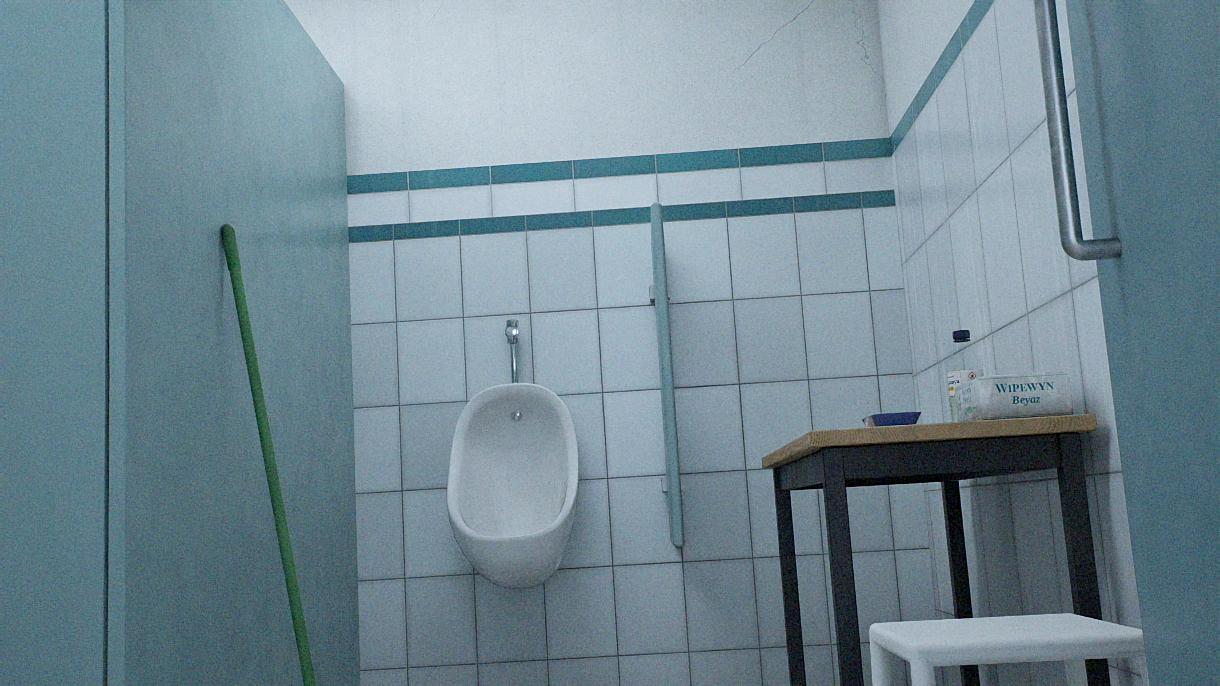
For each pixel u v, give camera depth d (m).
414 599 3.367
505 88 3.575
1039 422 1.982
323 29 3.627
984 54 2.535
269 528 2.633
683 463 3.389
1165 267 1.118
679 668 3.308
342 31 3.623
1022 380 2.032
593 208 3.510
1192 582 1.109
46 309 1.981
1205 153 1.020
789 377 3.411
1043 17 1.266
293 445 2.848
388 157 3.560
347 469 3.339
